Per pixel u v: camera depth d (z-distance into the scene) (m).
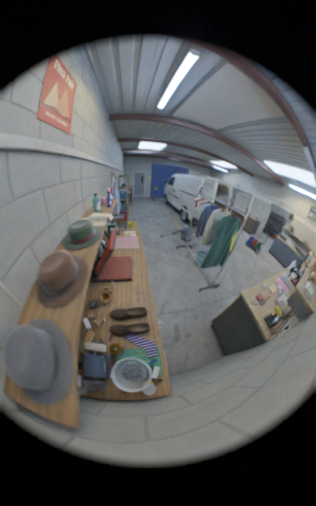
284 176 1.573
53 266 0.350
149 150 4.489
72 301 0.346
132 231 1.889
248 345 0.663
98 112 0.702
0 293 0.157
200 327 1.455
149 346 0.619
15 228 0.257
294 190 1.698
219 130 1.297
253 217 4.301
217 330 1.262
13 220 0.240
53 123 0.232
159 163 6.909
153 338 0.671
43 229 0.462
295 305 0.346
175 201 5.265
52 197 0.507
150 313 0.837
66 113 0.267
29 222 0.344
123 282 1.071
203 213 1.785
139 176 7.378
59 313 0.295
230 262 2.758
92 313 0.761
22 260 0.303
